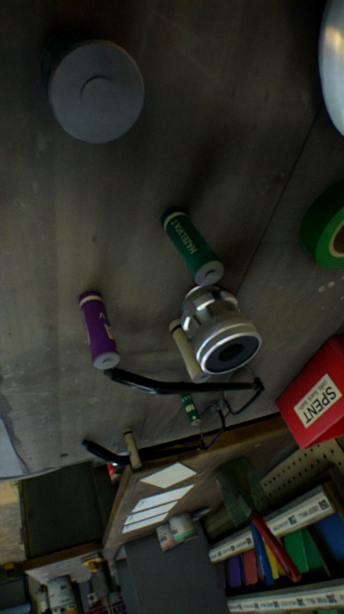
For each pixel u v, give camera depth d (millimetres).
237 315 199
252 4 112
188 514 973
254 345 206
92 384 271
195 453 537
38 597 5587
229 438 569
